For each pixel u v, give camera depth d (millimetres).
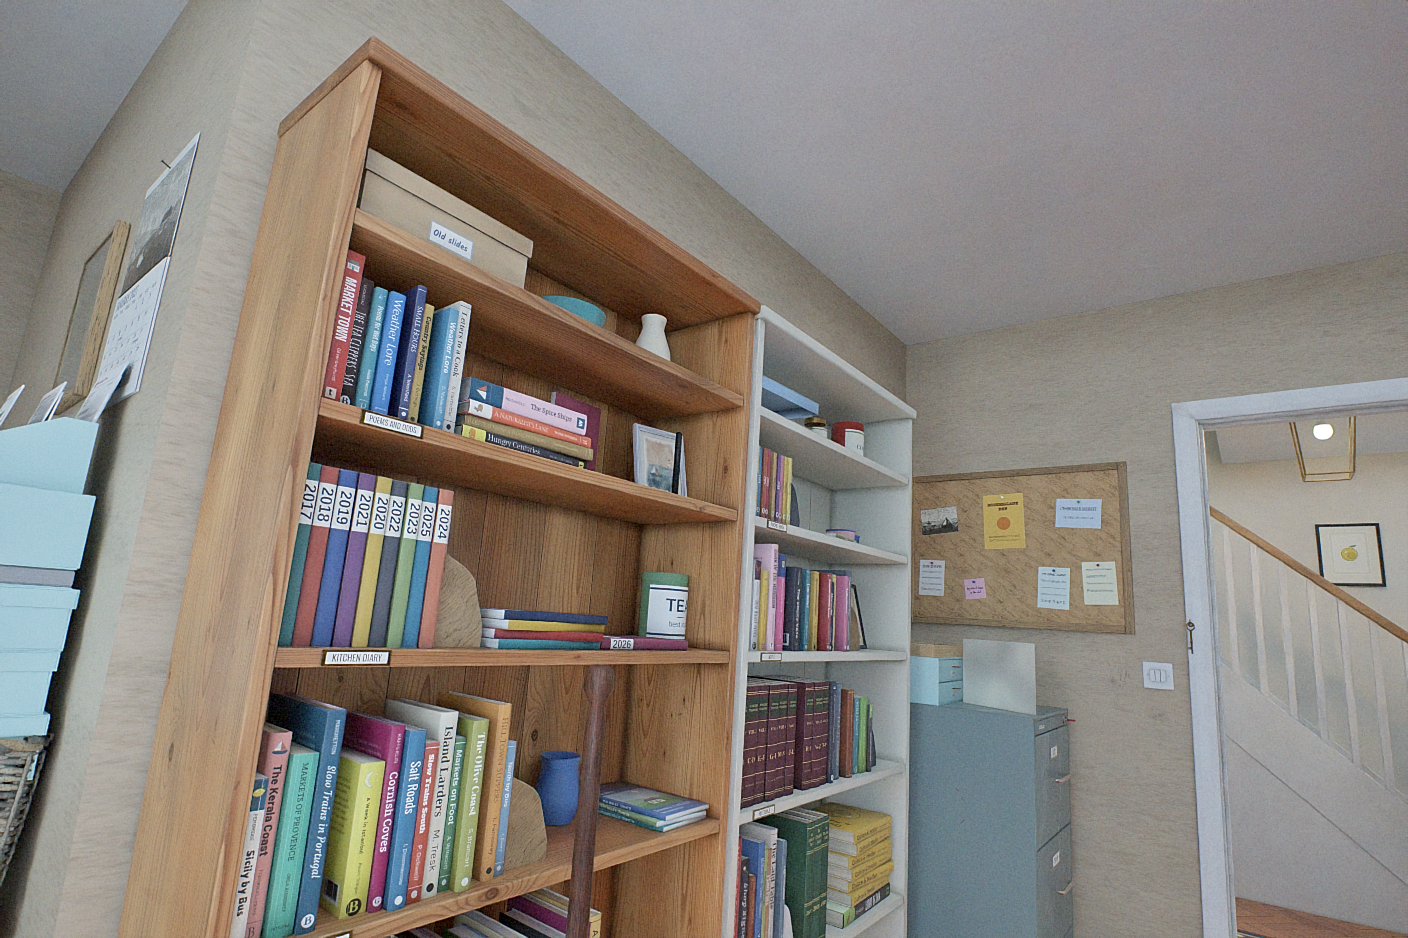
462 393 1030
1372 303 2134
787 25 1471
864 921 1796
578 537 1482
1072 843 2351
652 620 1426
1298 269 2257
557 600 1426
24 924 907
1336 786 3383
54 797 925
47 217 2252
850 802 2140
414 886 890
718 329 1612
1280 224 2026
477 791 966
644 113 1763
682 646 1327
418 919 871
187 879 749
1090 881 2298
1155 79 1539
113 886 865
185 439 963
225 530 875
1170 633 2297
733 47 1539
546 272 1445
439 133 1032
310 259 874
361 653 839
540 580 1395
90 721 883
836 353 2551
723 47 1540
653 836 1229
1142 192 1932
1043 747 2072
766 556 1607
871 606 2223
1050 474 2612
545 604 1401
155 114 1460
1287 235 2077
